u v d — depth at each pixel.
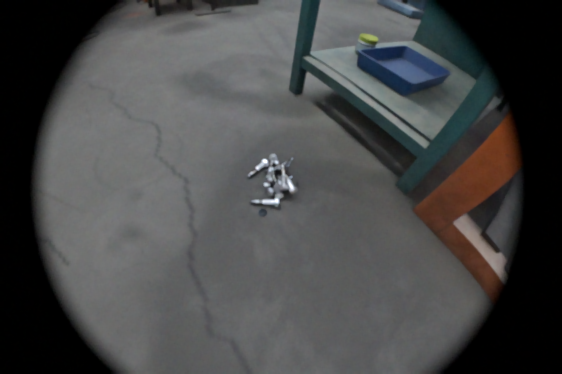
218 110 0.858
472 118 0.437
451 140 0.502
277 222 0.596
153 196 0.605
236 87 0.968
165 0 1.917
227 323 0.445
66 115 0.780
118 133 0.738
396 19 2.252
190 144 0.736
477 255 0.516
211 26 1.435
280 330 0.447
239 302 0.472
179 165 0.679
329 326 0.459
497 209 0.579
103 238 0.517
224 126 0.805
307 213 0.622
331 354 0.426
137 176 0.639
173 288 0.473
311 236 0.582
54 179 0.599
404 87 0.701
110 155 0.677
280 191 0.627
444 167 0.799
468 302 0.503
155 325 0.424
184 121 0.802
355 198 0.669
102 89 0.897
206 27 1.418
